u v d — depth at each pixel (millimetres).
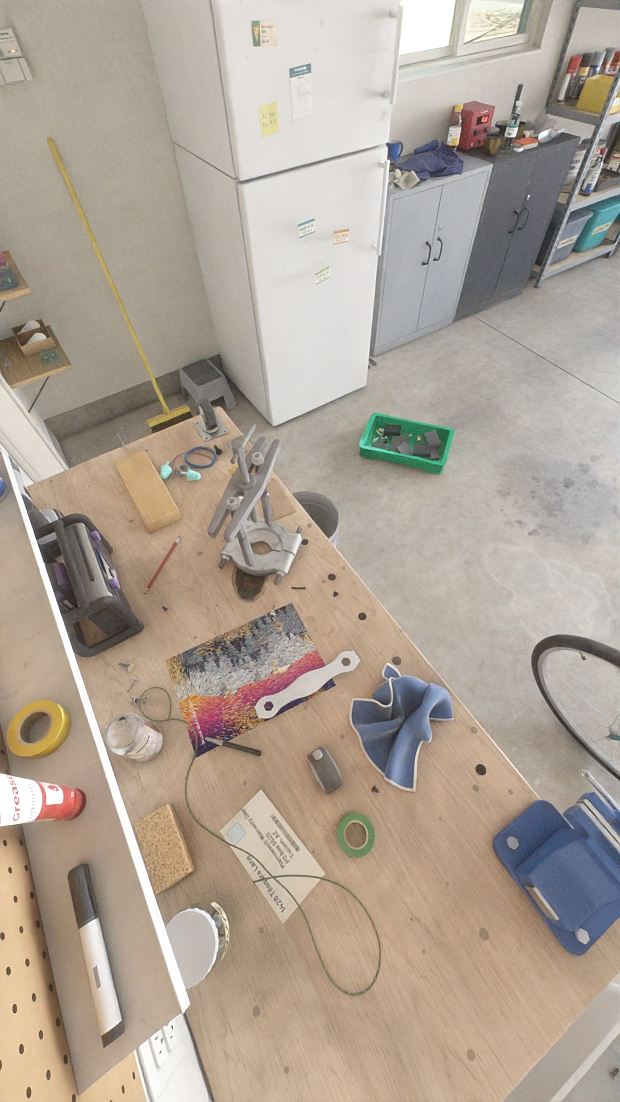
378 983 604
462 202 2457
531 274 3367
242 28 1295
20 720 482
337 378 2541
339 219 1870
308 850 692
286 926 642
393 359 2937
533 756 1564
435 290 2824
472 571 1999
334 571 978
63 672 531
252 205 1649
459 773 744
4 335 2104
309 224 1766
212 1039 581
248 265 1836
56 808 402
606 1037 595
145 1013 363
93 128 1768
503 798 721
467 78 2414
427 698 764
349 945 628
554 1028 574
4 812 345
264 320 2019
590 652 1210
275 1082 557
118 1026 351
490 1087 548
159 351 2571
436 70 2301
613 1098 764
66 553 821
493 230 2727
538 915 638
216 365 2836
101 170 1871
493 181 2469
